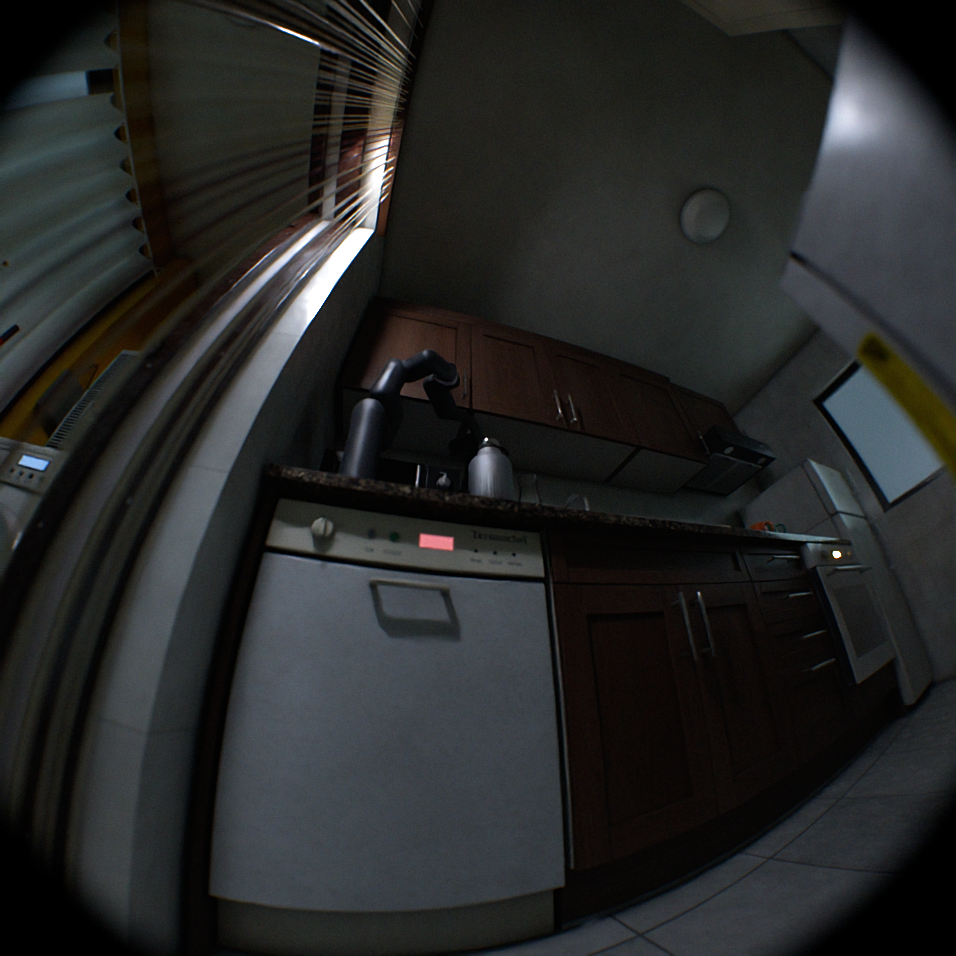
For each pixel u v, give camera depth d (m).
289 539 0.623
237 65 0.822
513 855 0.391
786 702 0.664
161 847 0.220
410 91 0.836
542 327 2.076
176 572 0.387
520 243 1.649
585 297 1.896
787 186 1.183
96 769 0.207
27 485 0.431
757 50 0.706
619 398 1.737
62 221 0.663
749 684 0.687
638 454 1.596
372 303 1.632
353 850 0.348
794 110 0.867
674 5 0.653
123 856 0.161
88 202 0.124
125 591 0.337
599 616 0.714
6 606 0.225
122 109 0.709
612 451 1.576
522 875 0.370
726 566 0.915
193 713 0.377
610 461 1.639
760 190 1.242
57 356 0.894
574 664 0.626
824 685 0.731
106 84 0.566
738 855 0.429
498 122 1.163
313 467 1.130
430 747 0.481
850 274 0.199
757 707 0.649
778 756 0.563
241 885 0.261
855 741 0.670
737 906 0.273
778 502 1.706
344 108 0.869
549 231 1.589
